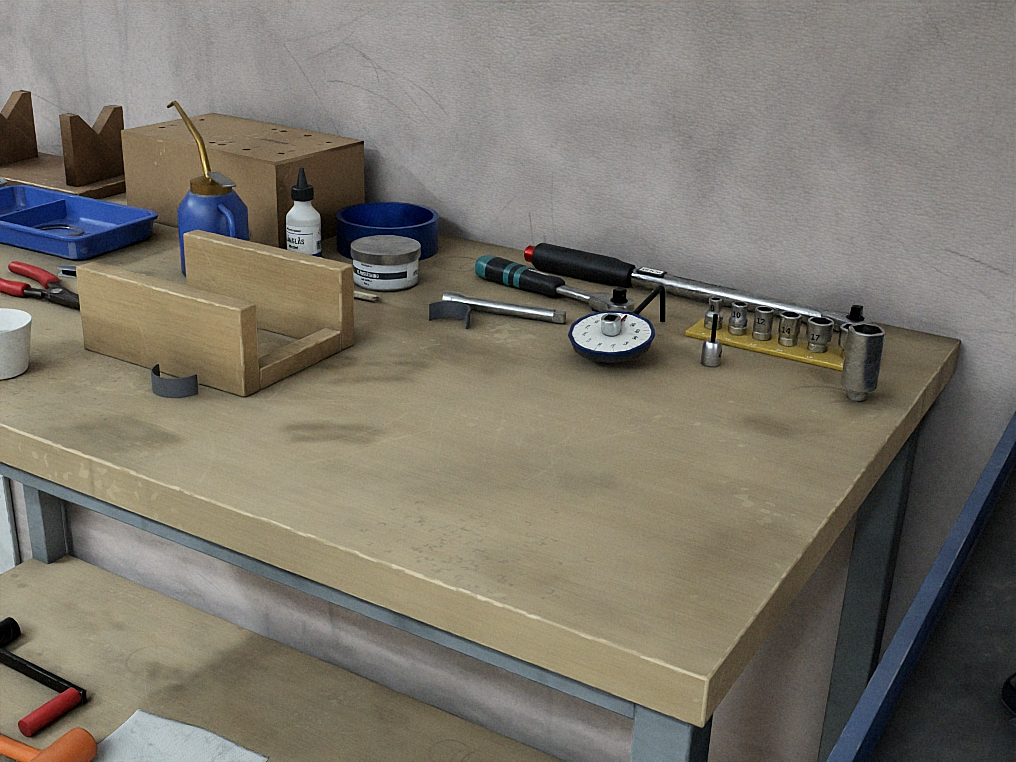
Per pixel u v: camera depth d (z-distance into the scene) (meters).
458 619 0.774
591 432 0.982
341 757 1.628
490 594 0.761
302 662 1.816
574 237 1.394
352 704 1.731
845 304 1.256
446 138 1.439
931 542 1.292
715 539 0.833
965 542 0.894
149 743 1.641
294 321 1.143
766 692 1.459
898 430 1.023
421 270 1.352
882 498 1.240
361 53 1.462
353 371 1.082
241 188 1.389
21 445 0.954
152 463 0.908
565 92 1.341
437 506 0.862
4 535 2.163
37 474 0.956
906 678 0.778
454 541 0.819
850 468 0.938
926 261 1.200
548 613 0.744
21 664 1.754
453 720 1.706
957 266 1.187
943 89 1.142
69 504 2.056
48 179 1.600
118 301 1.062
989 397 1.212
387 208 1.457
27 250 1.371
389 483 0.891
